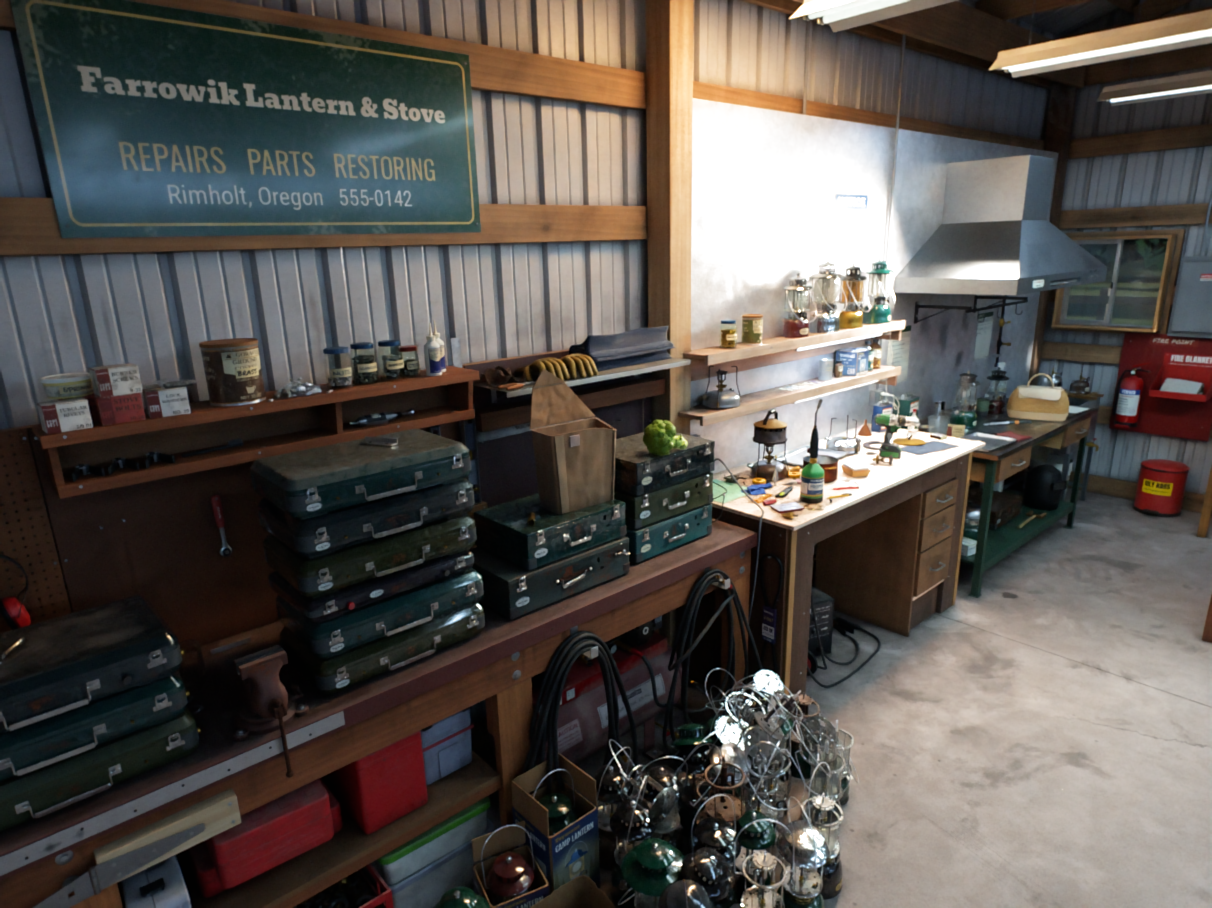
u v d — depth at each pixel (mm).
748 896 2325
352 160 2413
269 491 2001
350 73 2358
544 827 2348
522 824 2397
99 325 2085
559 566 2554
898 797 2933
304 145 2309
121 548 2173
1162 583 4633
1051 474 5290
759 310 3768
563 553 2570
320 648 2017
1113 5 5473
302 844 2076
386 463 2048
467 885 2569
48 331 2013
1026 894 2485
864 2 2425
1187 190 5458
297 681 2159
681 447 2896
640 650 3118
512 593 2445
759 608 3316
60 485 1919
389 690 2106
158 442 2172
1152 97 4351
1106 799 2888
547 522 2550
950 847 2685
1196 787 2935
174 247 2135
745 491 3473
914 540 3959
